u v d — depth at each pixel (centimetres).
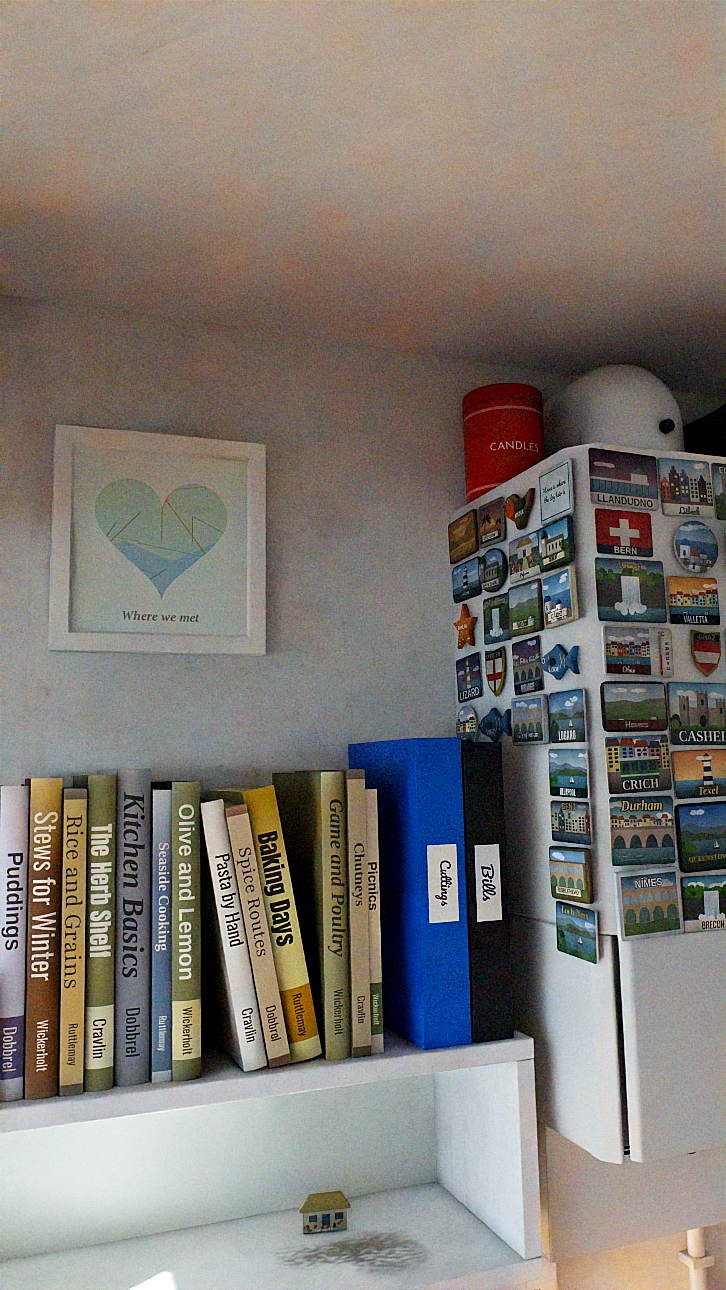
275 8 68.3
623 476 97.6
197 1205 101.1
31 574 105.1
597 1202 100.8
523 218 95.6
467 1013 94.3
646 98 78.5
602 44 72.4
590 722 94.7
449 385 127.2
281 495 116.7
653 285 109.5
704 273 107.0
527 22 70.1
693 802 95.4
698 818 95.0
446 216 94.9
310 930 95.3
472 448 119.0
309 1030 89.8
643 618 96.0
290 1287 88.2
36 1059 80.8
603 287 109.8
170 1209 100.1
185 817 87.8
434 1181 110.5
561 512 98.7
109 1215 98.0
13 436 106.4
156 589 108.0
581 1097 92.8
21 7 67.6
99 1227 97.5
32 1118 78.7
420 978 93.4
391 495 121.9
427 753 96.7
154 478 109.2
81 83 75.3
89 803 85.5
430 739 97.0
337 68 74.4
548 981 98.9
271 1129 104.9
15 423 106.7
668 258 103.7
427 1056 91.4
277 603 114.6
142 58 72.8
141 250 99.8
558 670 97.1
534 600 102.3
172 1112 101.5
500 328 119.6
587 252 102.2
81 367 110.2
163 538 108.9
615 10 69.1
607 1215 101.0
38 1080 80.6
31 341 108.6
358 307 113.3
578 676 95.8
